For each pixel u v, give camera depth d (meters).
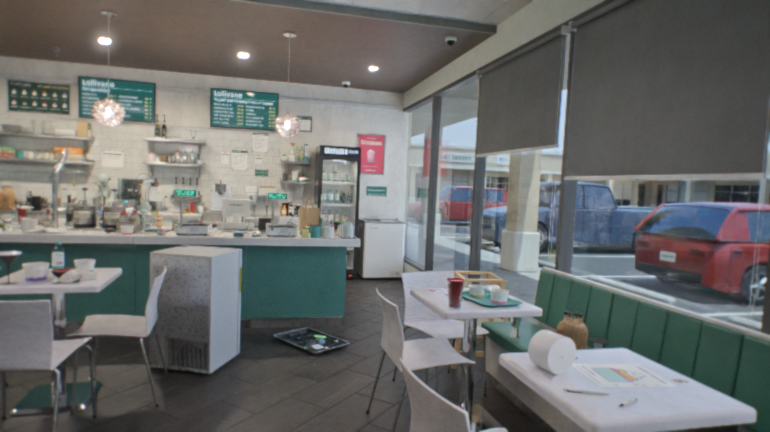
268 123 7.247
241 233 4.420
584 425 1.383
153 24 4.818
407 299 3.427
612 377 1.692
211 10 4.348
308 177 7.511
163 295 3.475
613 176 2.971
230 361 3.749
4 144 6.519
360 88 7.541
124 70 6.794
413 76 6.577
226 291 3.623
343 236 4.673
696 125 2.414
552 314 3.385
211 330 3.440
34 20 4.855
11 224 4.623
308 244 4.556
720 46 2.300
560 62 3.566
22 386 3.160
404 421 2.906
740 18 2.206
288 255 4.629
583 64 3.305
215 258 3.440
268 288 4.608
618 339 2.756
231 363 3.709
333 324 4.805
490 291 2.736
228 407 2.988
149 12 4.472
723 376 2.127
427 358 2.708
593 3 3.244
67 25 4.972
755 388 1.988
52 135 6.432
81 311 4.242
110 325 3.052
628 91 2.881
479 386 3.475
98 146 6.789
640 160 2.770
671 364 2.394
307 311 4.713
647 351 2.546
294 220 7.034
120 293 4.305
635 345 2.629
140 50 5.835
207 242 4.341
